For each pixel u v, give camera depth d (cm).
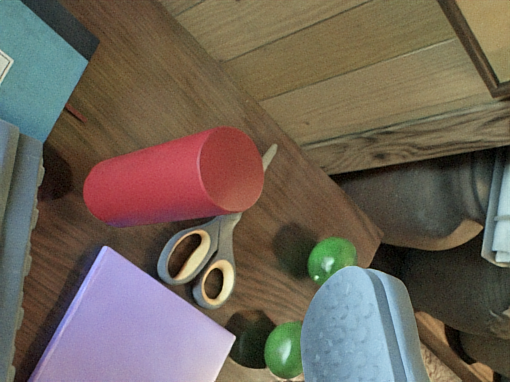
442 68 101.6
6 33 48.5
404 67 104.6
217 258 64.1
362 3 96.6
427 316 201.4
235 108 64.8
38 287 53.7
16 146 8.3
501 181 132.1
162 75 58.9
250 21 109.2
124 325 58.3
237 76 124.6
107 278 56.6
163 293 60.6
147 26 57.3
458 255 167.6
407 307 11.7
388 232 147.6
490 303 162.3
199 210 41.8
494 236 132.0
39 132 51.0
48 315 54.5
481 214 133.1
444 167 132.6
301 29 106.5
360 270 11.9
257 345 70.8
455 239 142.2
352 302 11.8
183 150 40.1
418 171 133.0
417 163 133.0
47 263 53.9
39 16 49.9
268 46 113.1
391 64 105.1
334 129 128.1
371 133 123.3
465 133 112.5
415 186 133.9
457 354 215.9
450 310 174.2
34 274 53.3
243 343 69.4
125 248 58.6
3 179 7.9
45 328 54.5
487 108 104.9
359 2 96.2
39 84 50.5
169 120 59.9
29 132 50.5
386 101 113.9
